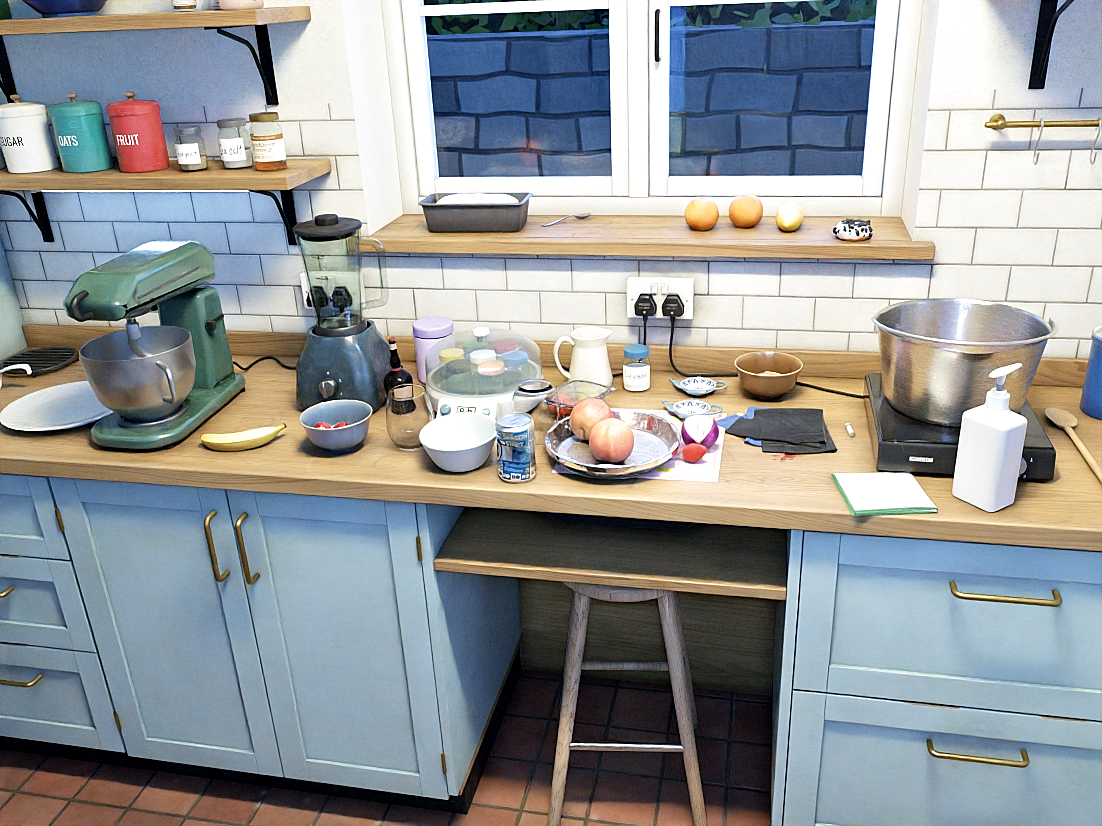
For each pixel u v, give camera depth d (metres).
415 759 2.088
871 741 1.818
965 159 1.925
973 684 1.714
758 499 1.665
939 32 1.844
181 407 2.055
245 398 2.182
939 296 2.043
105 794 2.319
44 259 2.476
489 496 1.745
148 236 2.385
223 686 2.122
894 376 1.777
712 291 2.142
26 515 2.039
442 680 1.972
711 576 1.773
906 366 1.736
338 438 1.851
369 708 2.056
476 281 2.250
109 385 1.893
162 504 1.939
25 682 2.254
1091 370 1.887
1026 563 1.600
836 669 1.761
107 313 1.820
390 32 2.283
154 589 2.048
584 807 2.220
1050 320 1.744
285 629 2.015
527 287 2.230
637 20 2.158
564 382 2.188
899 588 1.675
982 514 1.589
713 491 1.698
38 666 2.212
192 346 1.994
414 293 2.296
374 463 1.855
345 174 2.212
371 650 1.989
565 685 2.064
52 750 2.433
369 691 2.036
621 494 1.702
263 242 2.325
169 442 1.943
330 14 2.072
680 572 1.789
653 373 2.215
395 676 2.004
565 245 2.133
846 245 2.007
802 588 1.708
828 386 2.103
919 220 1.989
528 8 2.208
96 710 2.231
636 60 2.193
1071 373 2.032
